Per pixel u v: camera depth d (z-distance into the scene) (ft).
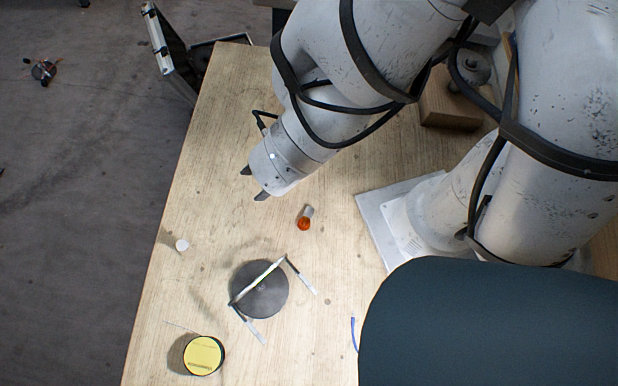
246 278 1.670
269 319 1.656
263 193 1.371
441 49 3.579
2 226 4.104
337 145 1.032
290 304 1.696
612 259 1.250
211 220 1.836
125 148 4.779
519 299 0.470
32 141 4.669
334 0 0.845
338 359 1.610
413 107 2.319
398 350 0.556
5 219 4.148
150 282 1.668
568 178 0.525
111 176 4.577
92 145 4.744
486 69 2.009
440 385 0.481
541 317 0.429
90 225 4.262
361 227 1.909
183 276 1.698
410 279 0.654
